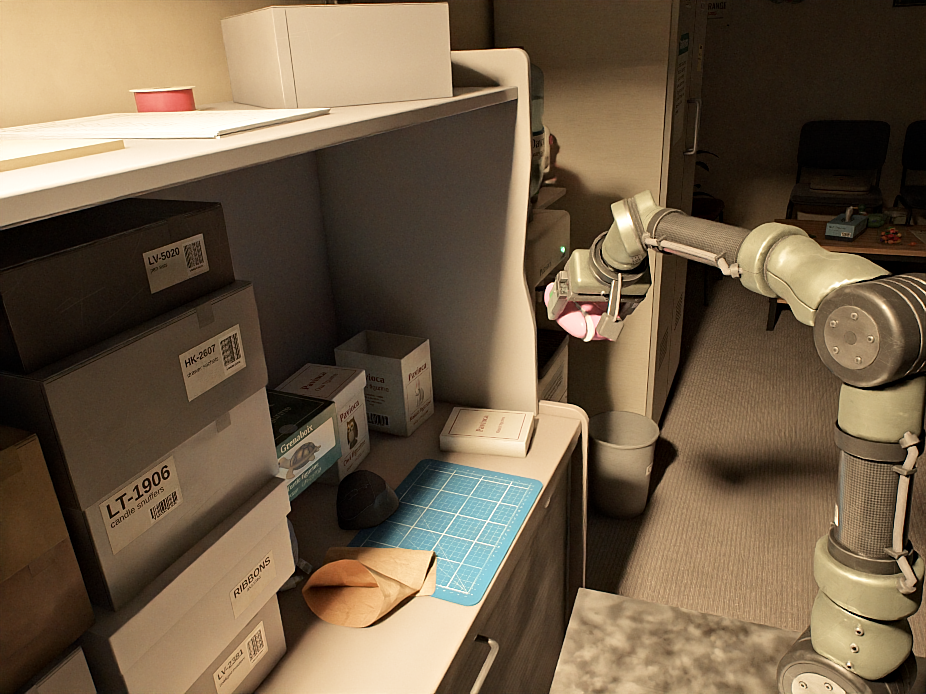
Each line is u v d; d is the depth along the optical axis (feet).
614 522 7.010
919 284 1.628
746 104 14.425
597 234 7.192
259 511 2.425
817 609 1.936
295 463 3.119
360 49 2.857
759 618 5.780
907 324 1.553
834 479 7.505
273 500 2.493
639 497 6.968
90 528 1.859
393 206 4.287
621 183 6.907
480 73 3.777
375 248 4.450
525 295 4.164
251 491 2.451
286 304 4.270
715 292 13.071
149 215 2.047
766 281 1.943
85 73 2.980
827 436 8.299
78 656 1.854
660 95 6.473
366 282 4.574
